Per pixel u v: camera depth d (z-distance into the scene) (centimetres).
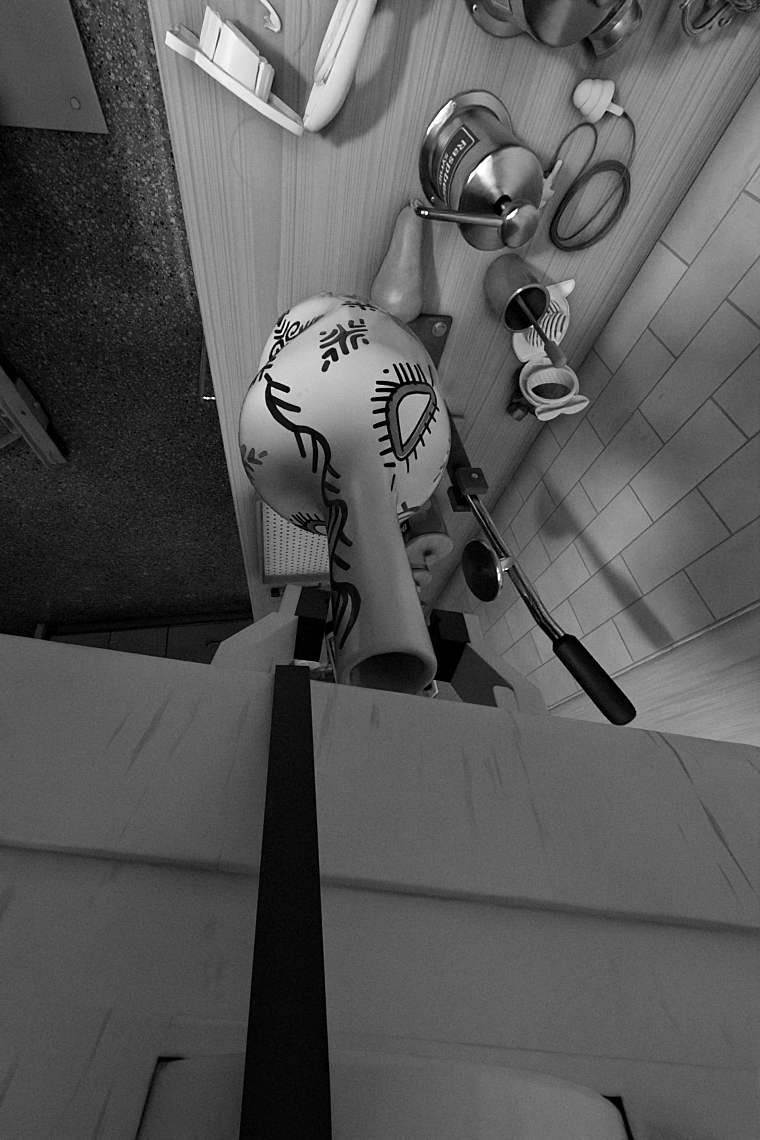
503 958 6.1
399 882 6.5
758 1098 5.1
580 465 73.0
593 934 6.6
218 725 8.1
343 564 14.1
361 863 6.6
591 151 47.5
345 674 11.8
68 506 204.2
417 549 89.9
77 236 118.7
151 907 5.9
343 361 18.4
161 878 6.2
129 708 8.0
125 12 88.9
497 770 8.3
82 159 106.1
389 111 42.3
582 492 72.9
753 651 48.6
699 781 9.0
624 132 46.6
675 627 57.2
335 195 47.2
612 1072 5.2
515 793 8.0
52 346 142.1
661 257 56.2
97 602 280.5
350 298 24.4
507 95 42.6
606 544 68.2
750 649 48.9
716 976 6.4
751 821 8.4
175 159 42.8
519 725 9.4
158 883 6.1
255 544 99.8
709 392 51.1
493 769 8.3
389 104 41.9
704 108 45.9
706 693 54.3
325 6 36.3
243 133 41.9
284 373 18.8
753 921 6.9
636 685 65.0
